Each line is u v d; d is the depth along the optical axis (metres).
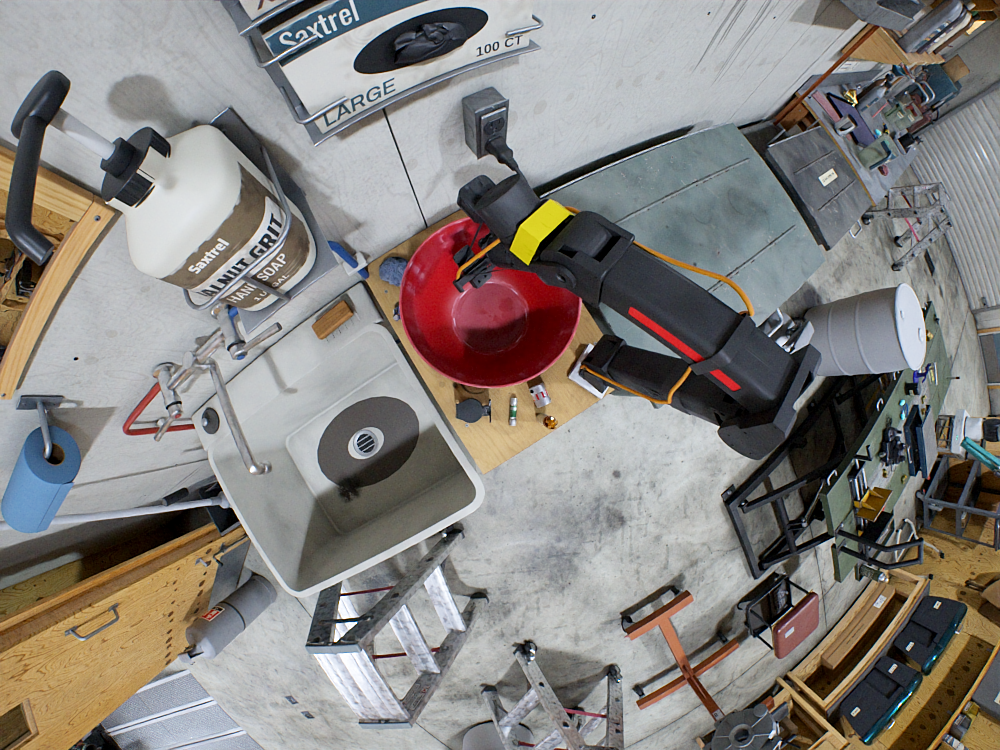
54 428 0.241
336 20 0.140
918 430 0.893
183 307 0.377
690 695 1.432
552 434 1.521
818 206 0.668
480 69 0.326
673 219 0.649
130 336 0.323
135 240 0.154
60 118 0.057
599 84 0.448
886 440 0.967
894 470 0.983
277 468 0.866
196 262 0.204
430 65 0.227
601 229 0.273
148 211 0.148
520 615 1.467
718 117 0.768
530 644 1.421
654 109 0.600
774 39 0.388
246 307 0.313
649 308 0.252
